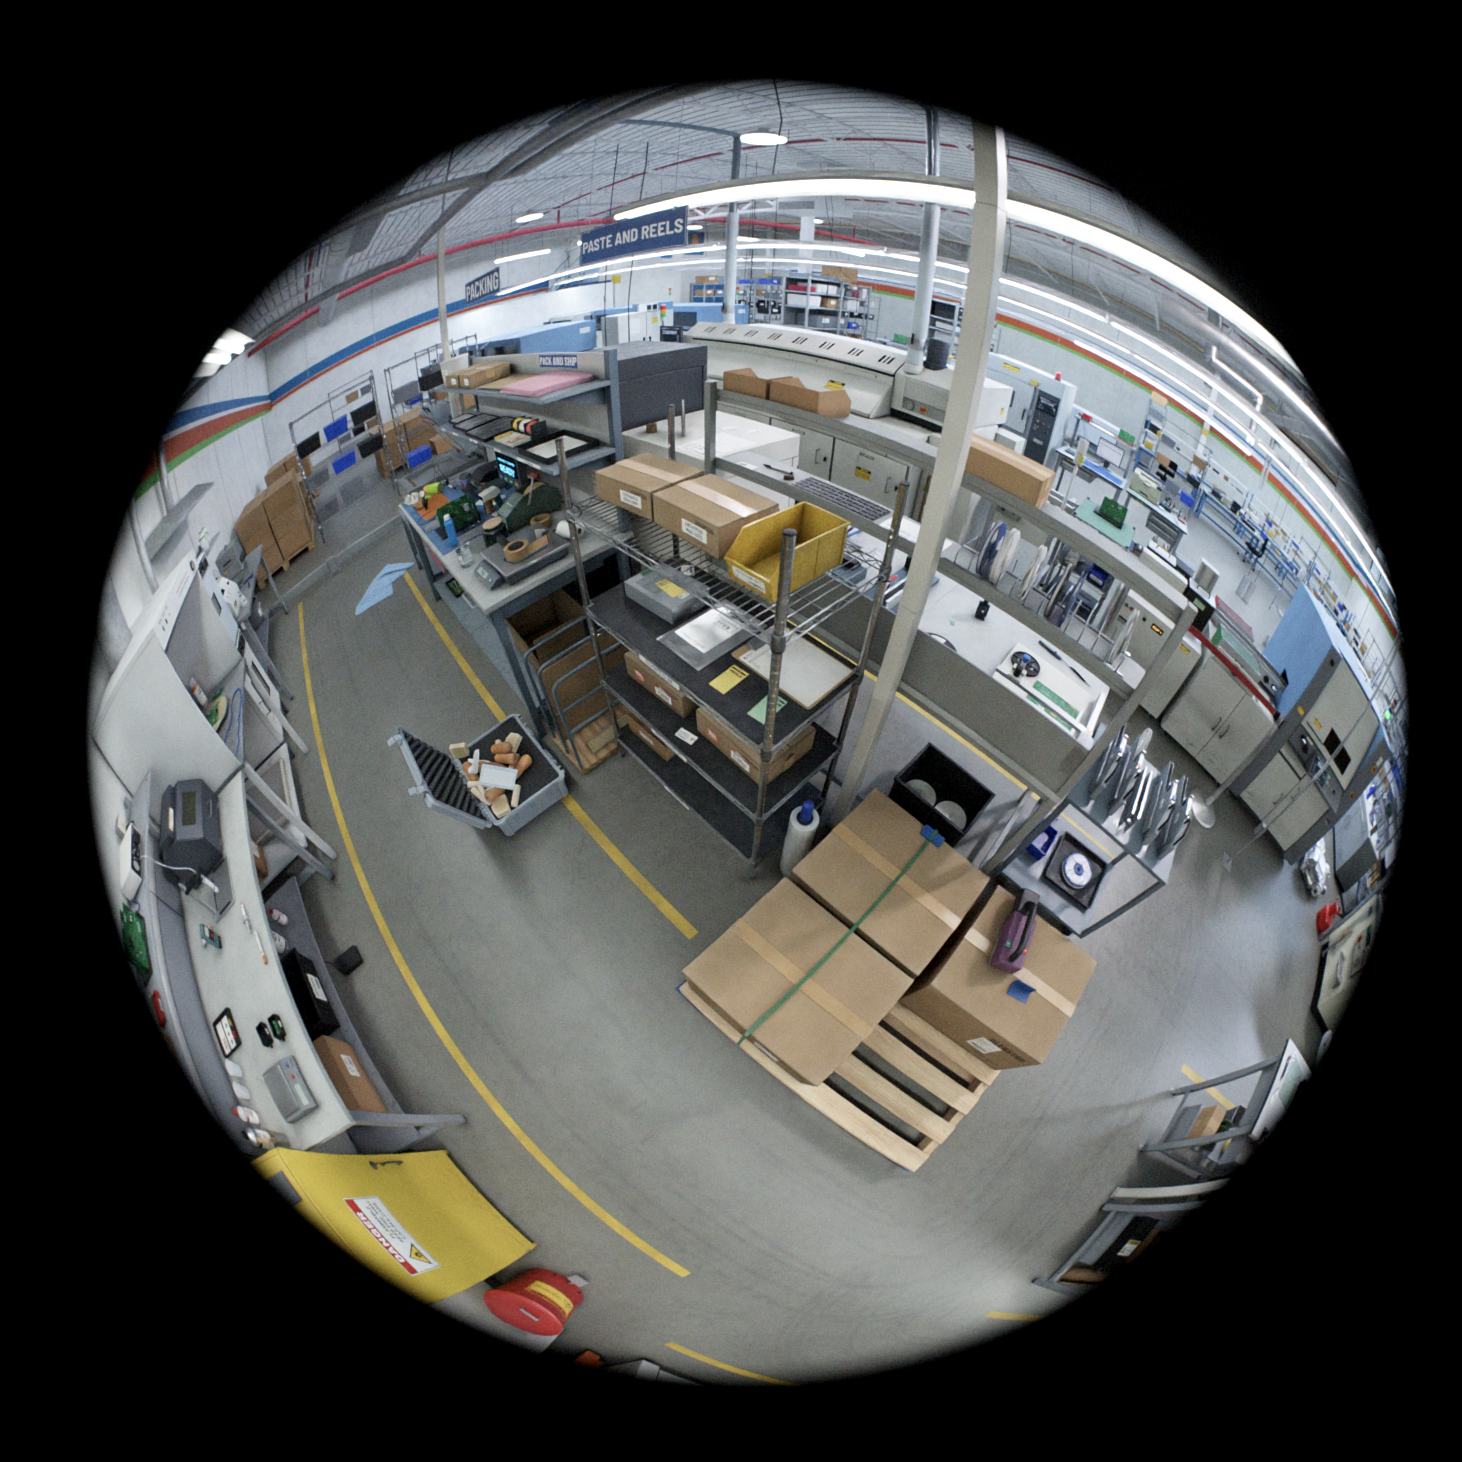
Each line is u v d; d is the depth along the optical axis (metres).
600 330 8.874
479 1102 1.397
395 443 5.045
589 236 1.098
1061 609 1.240
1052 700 1.571
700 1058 1.650
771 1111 1.515
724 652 1.616
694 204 1.528
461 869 2.064
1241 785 2.229
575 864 2.137
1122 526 2.600
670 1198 1.236
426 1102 1.329
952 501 1.041
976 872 1.652
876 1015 1.351
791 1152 1.397
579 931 1.948
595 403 1.622
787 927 1.536
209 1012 0.594
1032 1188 1.123
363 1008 1.537
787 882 1.631
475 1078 1.466
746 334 3.418
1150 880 2.073
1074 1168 1.134
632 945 1.930
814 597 1.713
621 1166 1.315
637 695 2.003
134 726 0.610
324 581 3.646
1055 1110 1.383
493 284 1.591
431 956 1.780
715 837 2.256
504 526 2.033
